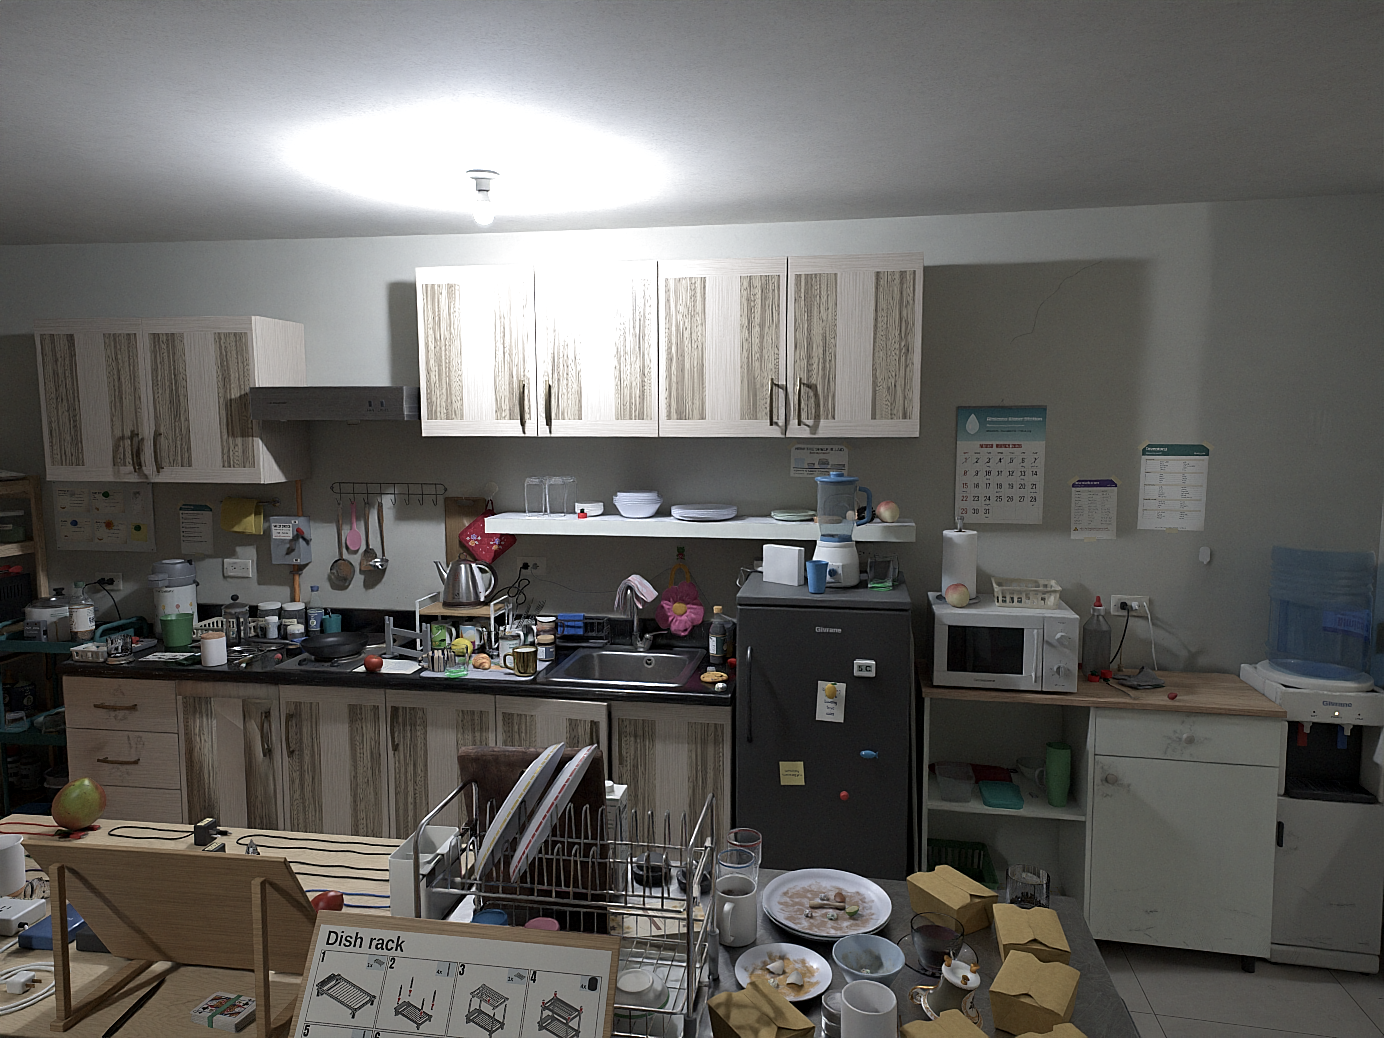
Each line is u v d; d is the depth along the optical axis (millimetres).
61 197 3076
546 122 2240
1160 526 3285
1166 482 3267
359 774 3300
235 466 3538
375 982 1286
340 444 3801
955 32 1730
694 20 1667
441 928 1301
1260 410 3193
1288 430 3184
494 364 3317
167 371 3544
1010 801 3081
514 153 2504
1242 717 2902
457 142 2407
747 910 1699
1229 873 2958
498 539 3708
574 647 3623
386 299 3701
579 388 3271
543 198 3021
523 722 3157
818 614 2915
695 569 3596
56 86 2041
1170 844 2979
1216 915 2978
